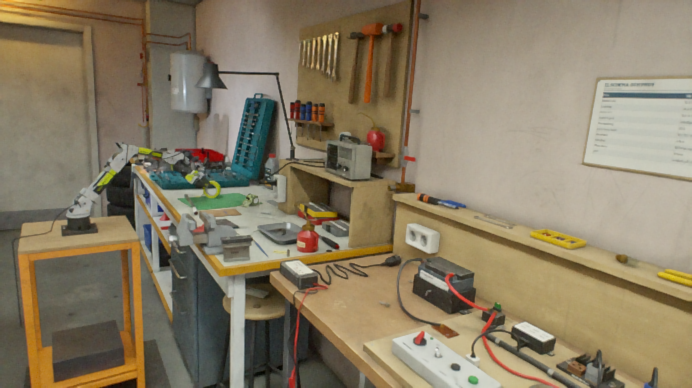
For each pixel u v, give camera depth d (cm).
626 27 104.5
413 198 161.1
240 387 164.2
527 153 129.5
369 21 190.9
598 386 84.3
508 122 134.6
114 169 205.8
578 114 115.7
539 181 126.7
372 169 198.4
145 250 380.4
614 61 107.3
